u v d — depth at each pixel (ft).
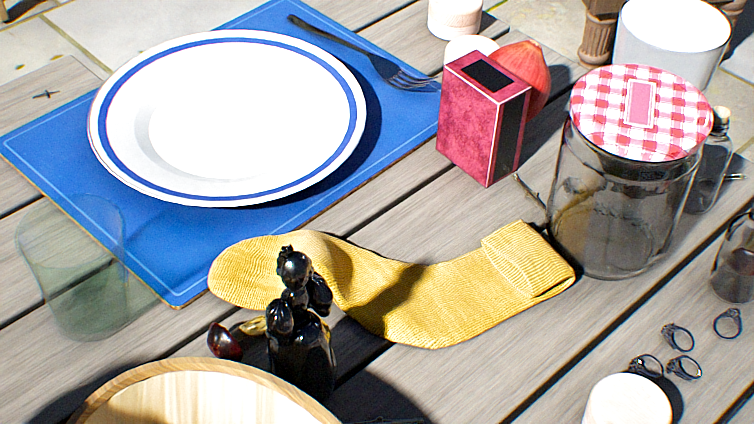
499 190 2.838
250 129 2.942
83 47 7.372
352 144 2.827
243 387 2.065
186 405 2.102
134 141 2.847
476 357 2.412
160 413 2.104
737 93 7.185
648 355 2.414
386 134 2.969
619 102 2.347
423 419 2.281
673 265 2.652
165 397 2.084
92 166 2.829
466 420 2.282
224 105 3.019
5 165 2.851
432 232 2.710
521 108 2.711
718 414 2.316
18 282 2.538
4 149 2.871
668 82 2.409
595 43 7.063
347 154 2.793
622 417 2.158
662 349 2.446
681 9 2.603
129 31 7.511
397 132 2.977
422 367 2.386
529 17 7.809
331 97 3.008
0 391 2.301
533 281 2.500
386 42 3.343
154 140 2.892
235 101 3.035
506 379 2.368
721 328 2.500
